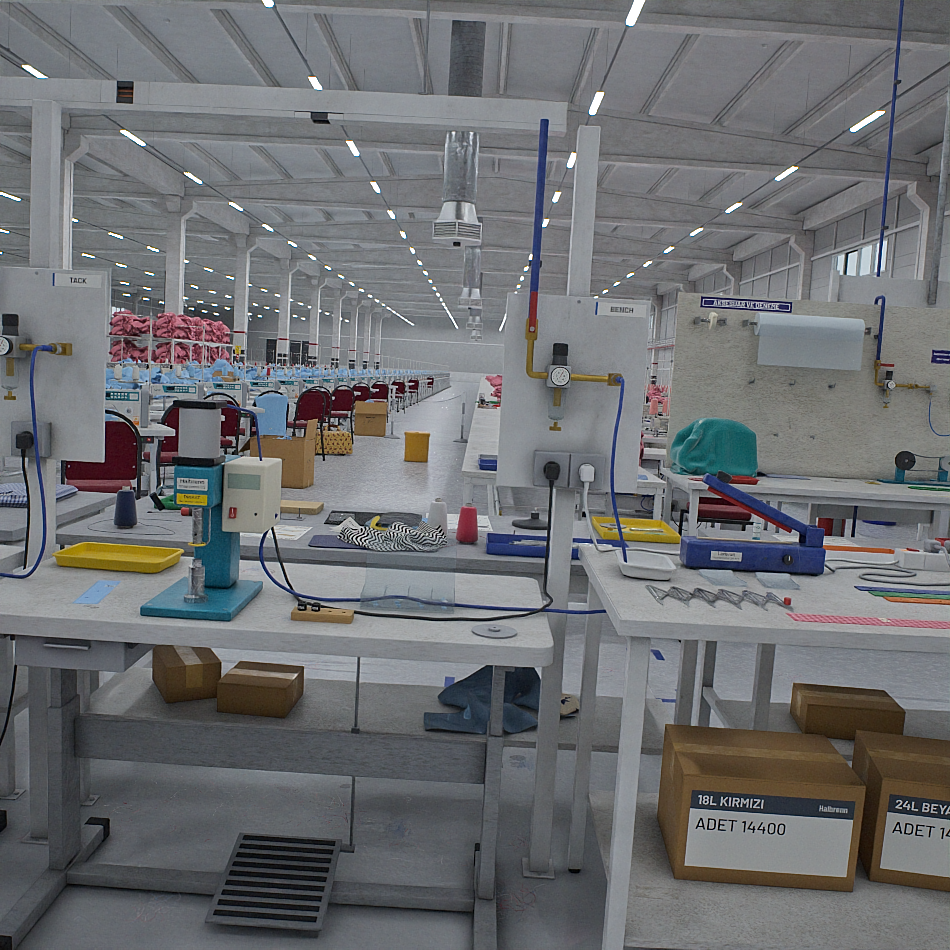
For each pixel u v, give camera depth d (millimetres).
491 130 2235
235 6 13815
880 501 4427
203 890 2135
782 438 5028
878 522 8968
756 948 1724
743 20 13591
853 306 4945
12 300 2182
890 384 4899
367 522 2809
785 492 4393
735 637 1622
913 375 4981
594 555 2192
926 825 1926
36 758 2320
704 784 1910
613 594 1806
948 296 5099
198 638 1738
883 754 2062
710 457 4734
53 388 2204
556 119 2203
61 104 2214
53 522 2289
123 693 2686
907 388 4989
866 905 1868
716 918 1800
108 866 2173
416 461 12455
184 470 1779
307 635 1734
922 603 1868
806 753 2048
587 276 2170
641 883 1916
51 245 2189
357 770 2165
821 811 1900
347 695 2785
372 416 16484
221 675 2893
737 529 6623
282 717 2573
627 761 1678
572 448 2203
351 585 2133
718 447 4743
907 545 3023
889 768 1986
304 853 2215
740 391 5003
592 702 2296
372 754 2160
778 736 2142
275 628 1755
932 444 5021
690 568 2095
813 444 5030
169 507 2904
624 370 2181
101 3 13908
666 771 2124
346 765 2164
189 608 1785
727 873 1928
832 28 13584
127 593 1943
